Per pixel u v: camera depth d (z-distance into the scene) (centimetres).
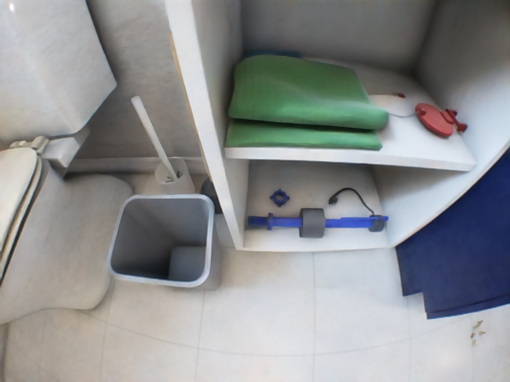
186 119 58.0
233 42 25.8
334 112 19.6
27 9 13.5
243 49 37.1
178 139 64.9
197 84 15.5
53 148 33.0
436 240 38.4
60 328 42.4
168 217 47.7
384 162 23.0
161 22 34.8
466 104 21.6
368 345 41.4
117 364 39.1
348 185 58.0
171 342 45.0
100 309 48.7
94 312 47.8
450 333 36.8
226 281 55.4
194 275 56.2
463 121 22.9
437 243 37.8
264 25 33.1
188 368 40.8
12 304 17.9
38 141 32.0
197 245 61.0
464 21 16.5
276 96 20.3
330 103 20.9
